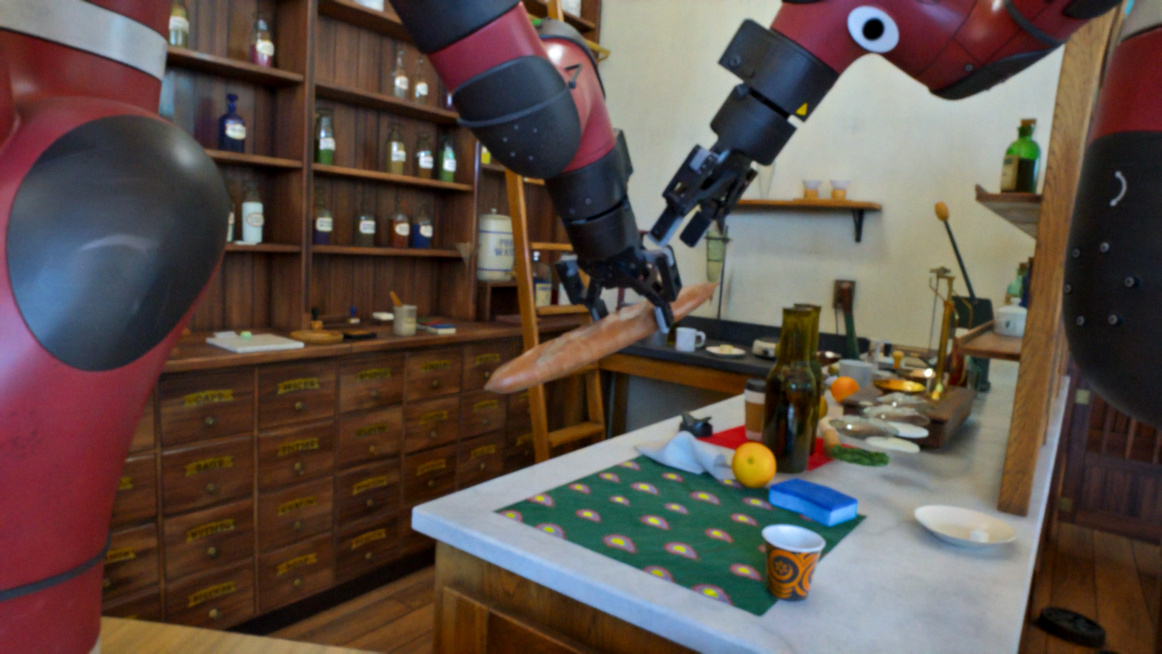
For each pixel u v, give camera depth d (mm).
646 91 3358
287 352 2058
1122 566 3114
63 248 304
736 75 674
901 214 2729
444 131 2995
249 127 2322
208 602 1984
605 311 841
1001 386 2106
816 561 719
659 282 786
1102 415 4841
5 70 330
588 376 3000
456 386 2669
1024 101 2455
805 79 641
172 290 343
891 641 656
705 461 1087
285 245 2295
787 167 2982
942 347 1468
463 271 2990
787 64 638
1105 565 3104
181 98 2136
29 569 314
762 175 3049
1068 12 539
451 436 2682
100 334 311
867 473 1173
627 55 3406
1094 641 2424
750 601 719
